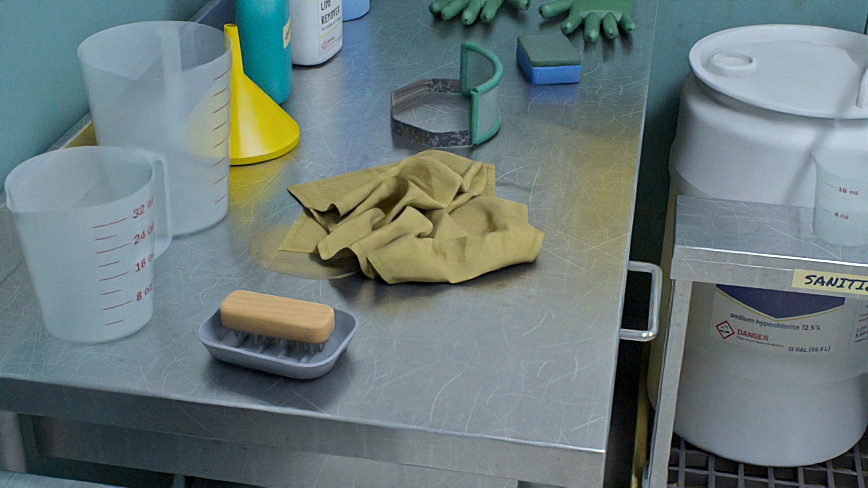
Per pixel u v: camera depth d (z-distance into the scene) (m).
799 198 1.820
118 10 1.392
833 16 2.099
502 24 1.786
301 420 0.994
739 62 1.953
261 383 1.024
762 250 1.678
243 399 1.004
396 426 0.980
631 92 1.573
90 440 1.154
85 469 1.433
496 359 1.058
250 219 1.268
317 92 1.559
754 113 1.813
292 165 1.378
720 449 2.069
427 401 1.006
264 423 1.003
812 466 2.074
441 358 1.059
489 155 1.407
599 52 1.694
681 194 1.964
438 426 0.978
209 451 1.134
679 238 1.703
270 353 1.051
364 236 1.172
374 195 1.235
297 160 1.389
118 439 1.147
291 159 1.391
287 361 1.009
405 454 0.991
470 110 1.407
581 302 1.139
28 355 1.054
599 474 0.964
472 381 1.030
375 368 1.044
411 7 1.845
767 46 2.043
